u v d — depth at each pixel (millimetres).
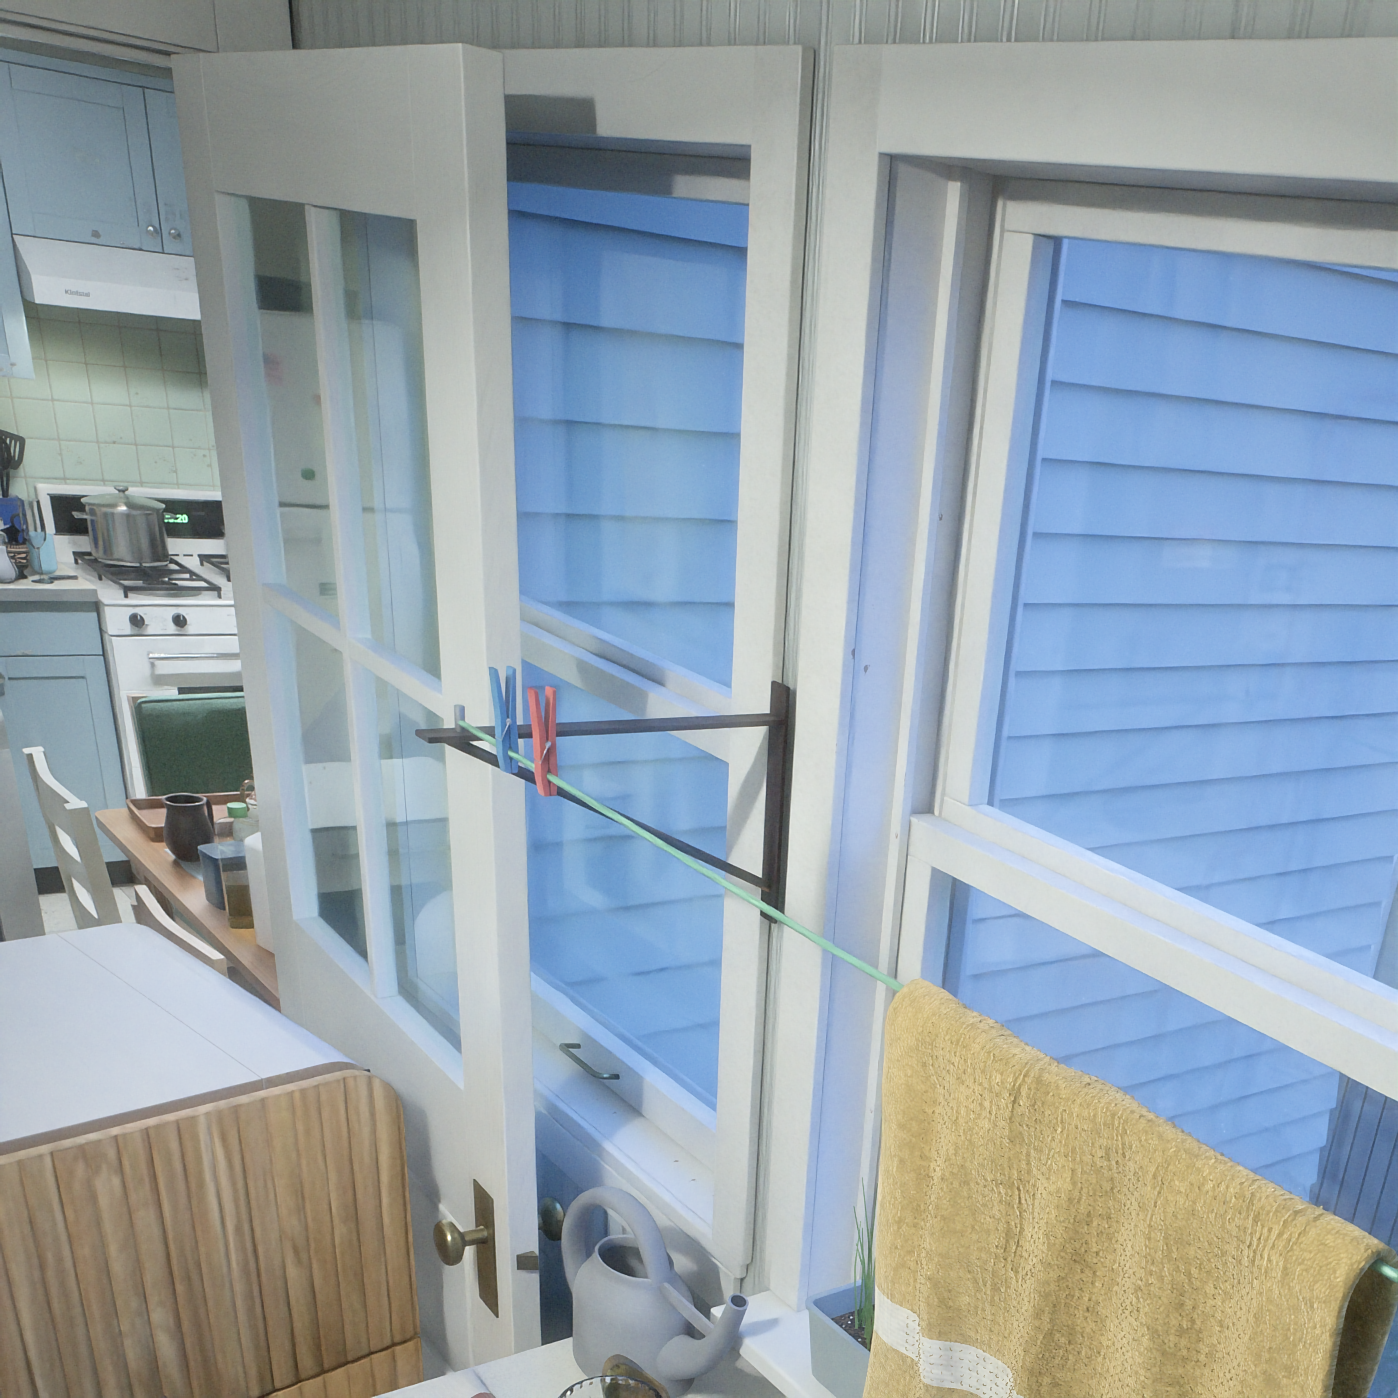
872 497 1231
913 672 1317
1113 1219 763
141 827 3347
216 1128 1642
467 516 1397
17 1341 1577
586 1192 1636
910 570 1284
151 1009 1814
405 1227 1880
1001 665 1331
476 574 1410
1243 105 882
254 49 1745
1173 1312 733
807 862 1387
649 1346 1604
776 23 1170
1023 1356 814
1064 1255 781
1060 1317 798
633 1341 1602
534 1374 1659
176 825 3152
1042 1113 764
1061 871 1309
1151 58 919
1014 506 1265
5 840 3681
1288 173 871
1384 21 823
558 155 1603
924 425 1231
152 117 4371
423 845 2116
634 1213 1589
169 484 5063
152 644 4644
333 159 1442
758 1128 1590
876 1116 1529
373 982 1925
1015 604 1340
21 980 1835
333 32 1694
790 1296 1602
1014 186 1164
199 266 1795
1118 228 1103
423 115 1283
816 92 1157
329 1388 1895
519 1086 1669
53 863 4812
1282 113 865
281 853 2087
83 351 4764
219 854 2869
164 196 4467
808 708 1330
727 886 953
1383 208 953
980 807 1381
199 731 3685
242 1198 1699
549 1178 2026
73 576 4573
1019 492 1262
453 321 1328
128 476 4982
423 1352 2118
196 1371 1746
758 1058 1547
